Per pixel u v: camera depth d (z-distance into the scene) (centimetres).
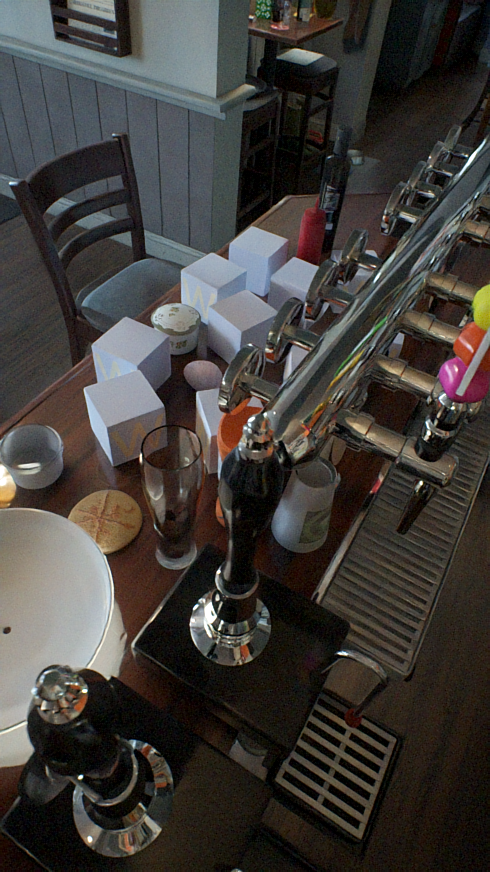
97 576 74.1
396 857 146.8
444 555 88.3
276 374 109.8
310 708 64.4
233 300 108.3
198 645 67.6
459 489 101.1
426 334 70.3
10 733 65.2
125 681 69.9
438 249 80.0
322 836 148.7
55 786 48.8
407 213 92.6
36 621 73.5
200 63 241.9
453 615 193.1
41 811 56.0
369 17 394.1
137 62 257.1
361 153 439.8
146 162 291.0
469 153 107.7
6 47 282.9
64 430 96.4
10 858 57.6
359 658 56.5
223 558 76.2
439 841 149.8
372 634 78.9
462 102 553.7
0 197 362.3
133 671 70.7
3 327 277.3
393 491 99.8
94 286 179.7
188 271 113.8
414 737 166.4
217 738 66.4
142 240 185.6
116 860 53.8
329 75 349.7
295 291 113.6
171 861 54.1
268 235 125.6
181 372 108.2
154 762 58.6
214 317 106.8
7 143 335.6
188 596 72.2
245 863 75.9
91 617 71.8
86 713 30.1
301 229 120.7
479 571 205.3
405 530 64.8
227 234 314.9
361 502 90.7
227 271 114.8
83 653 68.3
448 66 617.2
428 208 88.2
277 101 307.2
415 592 83.7
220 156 272.8
